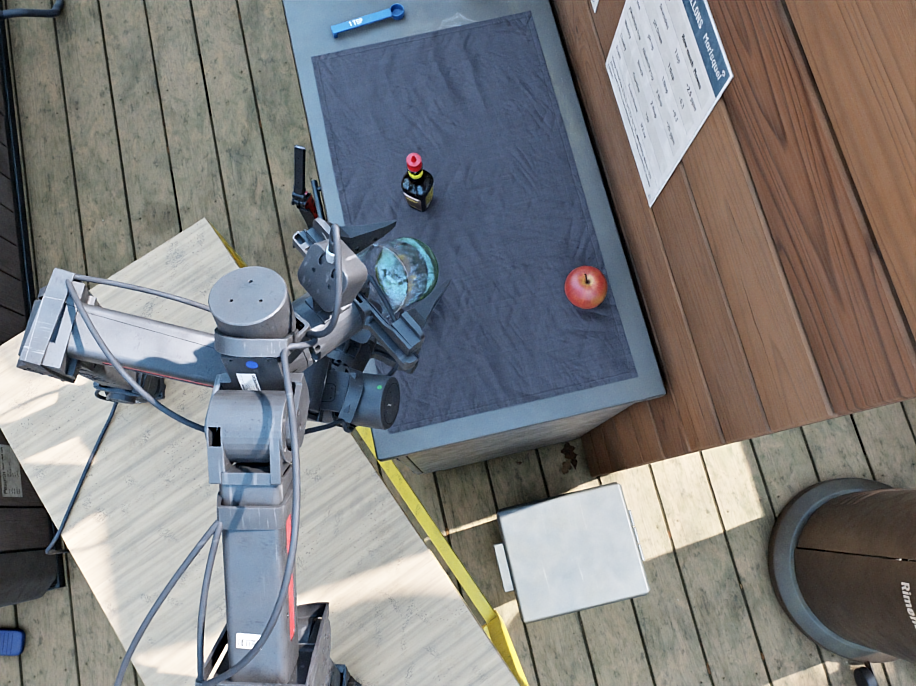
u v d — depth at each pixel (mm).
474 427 1112
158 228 2158
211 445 576
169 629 1038
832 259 630
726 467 1979
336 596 1045
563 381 1125
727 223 813
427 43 1259
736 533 1940
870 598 1519
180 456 1092
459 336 1143
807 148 630
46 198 2185
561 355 1134
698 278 929
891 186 537
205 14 2316
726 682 1860
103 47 2296
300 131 2221
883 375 596
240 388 610
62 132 2232
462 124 1224
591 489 1543
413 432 1112
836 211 609
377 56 1255
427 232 1182
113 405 1099
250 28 2303
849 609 1621
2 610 1925
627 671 1869
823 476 1970
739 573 1918
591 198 1193
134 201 2178
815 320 679
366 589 1046
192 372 726
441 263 1170
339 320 643
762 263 754
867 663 1822
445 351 1138
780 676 1861
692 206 897
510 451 1836
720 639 1883
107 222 2164
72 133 2231
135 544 1065
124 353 704
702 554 1930
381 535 1063
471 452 1567
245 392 588
